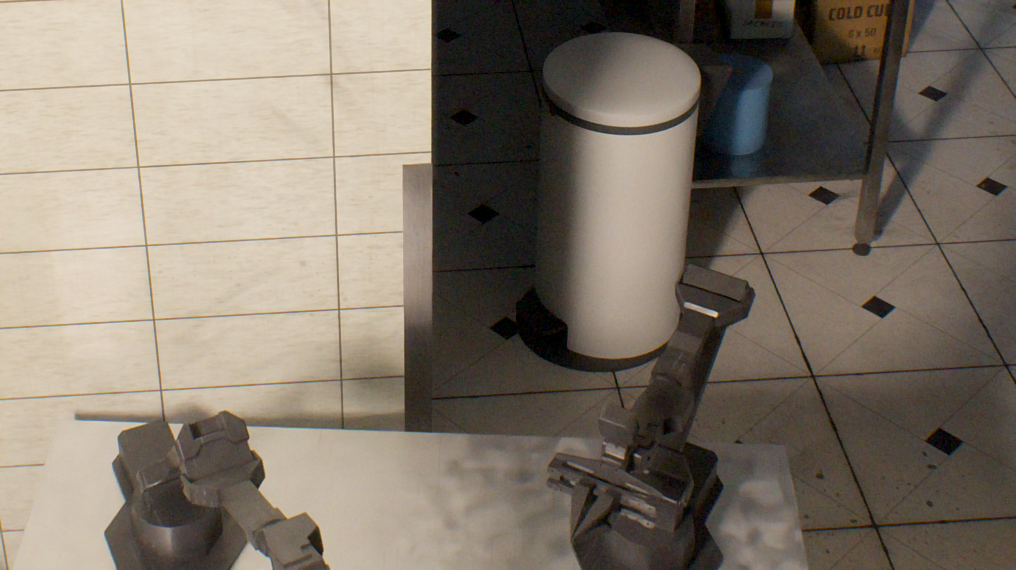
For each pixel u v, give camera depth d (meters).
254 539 2.065
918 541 3.551
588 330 3.986
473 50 5.231
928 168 4.669
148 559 2.546
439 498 2.652
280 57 2.584
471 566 2.536
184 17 2.540
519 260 4.361
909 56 5.159
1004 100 4.947
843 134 4.376
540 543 2.571
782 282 4.269
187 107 2.617
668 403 2.365
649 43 3.914
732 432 3.829
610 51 3.883
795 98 4.521
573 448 2.738
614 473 2.248
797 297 4.219
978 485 3.681
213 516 2.547
